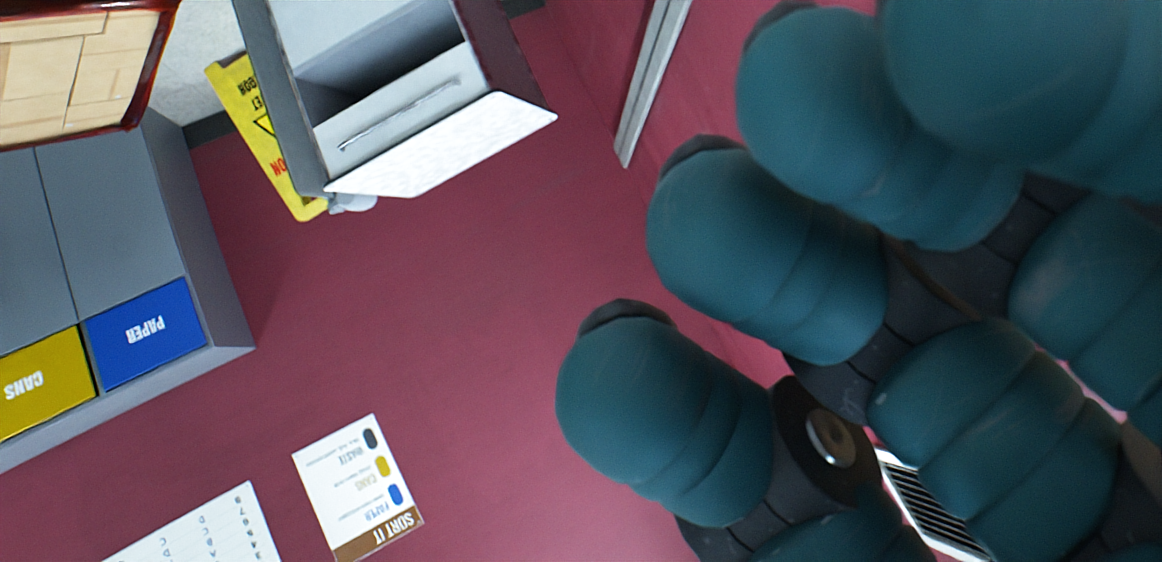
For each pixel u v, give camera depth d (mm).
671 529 2602
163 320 2045
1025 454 56
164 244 2126
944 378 59
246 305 2455
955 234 53
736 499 60
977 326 62
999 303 54
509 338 2714
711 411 60
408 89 1590
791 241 59
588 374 59
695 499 59
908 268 62
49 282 1982
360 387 2476
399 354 2565
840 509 61
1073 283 50
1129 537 52
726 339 2835
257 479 2251
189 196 2404
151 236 2121
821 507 60
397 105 1580
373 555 2271
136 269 2072
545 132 3078
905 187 50
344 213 2699
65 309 1970
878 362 63
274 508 2234
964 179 51
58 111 1416
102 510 2088
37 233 2019
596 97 3101
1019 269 53
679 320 2938
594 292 2883
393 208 2767
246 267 2505
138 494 2131
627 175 3112
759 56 51
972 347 61
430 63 1606
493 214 2882
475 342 2669
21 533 2015
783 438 62
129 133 2213
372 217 2728
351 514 2297
